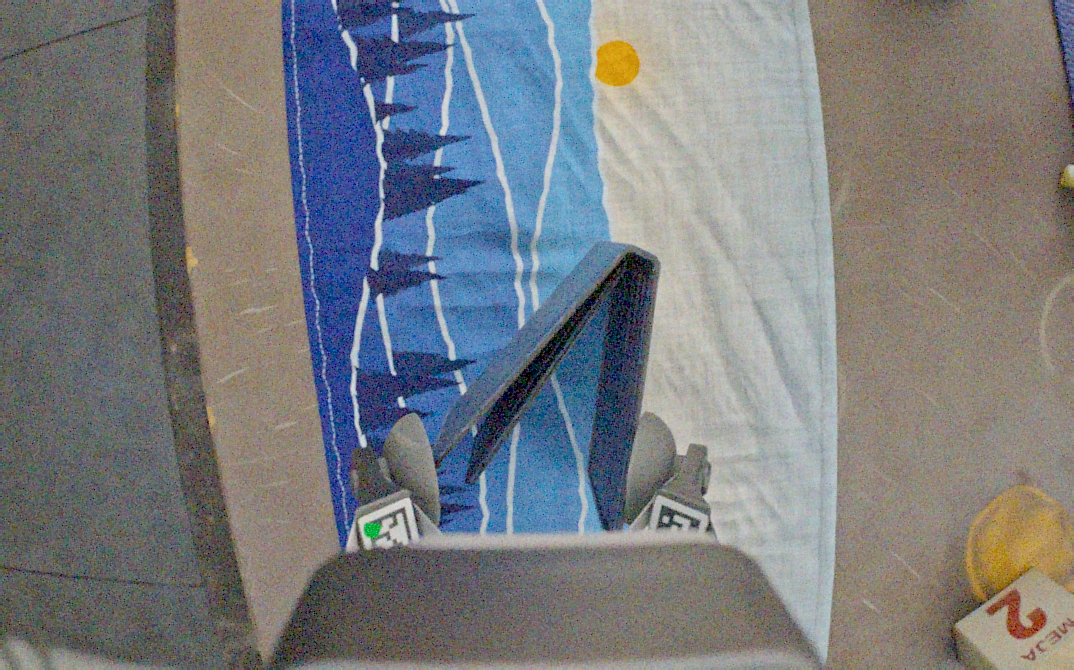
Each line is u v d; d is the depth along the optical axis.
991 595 0.362
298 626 0.062
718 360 0.337
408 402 0.337
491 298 0.331
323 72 0.316
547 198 0.326
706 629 0.060
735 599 0.065
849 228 0.332
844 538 0.352
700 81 0.320
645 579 0.069
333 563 0.073
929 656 0.365
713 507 0.347
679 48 0.318
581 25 0.315
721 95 0.321
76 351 1.065
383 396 0.336
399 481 0.241
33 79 1.001
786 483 0.346
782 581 0.352
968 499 0.352
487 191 0.325
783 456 0.344
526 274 0.330
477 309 0.331
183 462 1.096
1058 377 0.345
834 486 0.347
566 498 0.344
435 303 0.331
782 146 0.325
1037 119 0.325
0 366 1.065
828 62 0.321
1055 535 0.358
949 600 0.361
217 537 1.114
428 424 0.338
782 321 0.335
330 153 0.321
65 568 1.116
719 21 0.316
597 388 0.337
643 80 0.320
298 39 0.313
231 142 0.320
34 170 1.023
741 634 0.059
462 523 0.345
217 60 0.314
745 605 0.064
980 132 0.326
